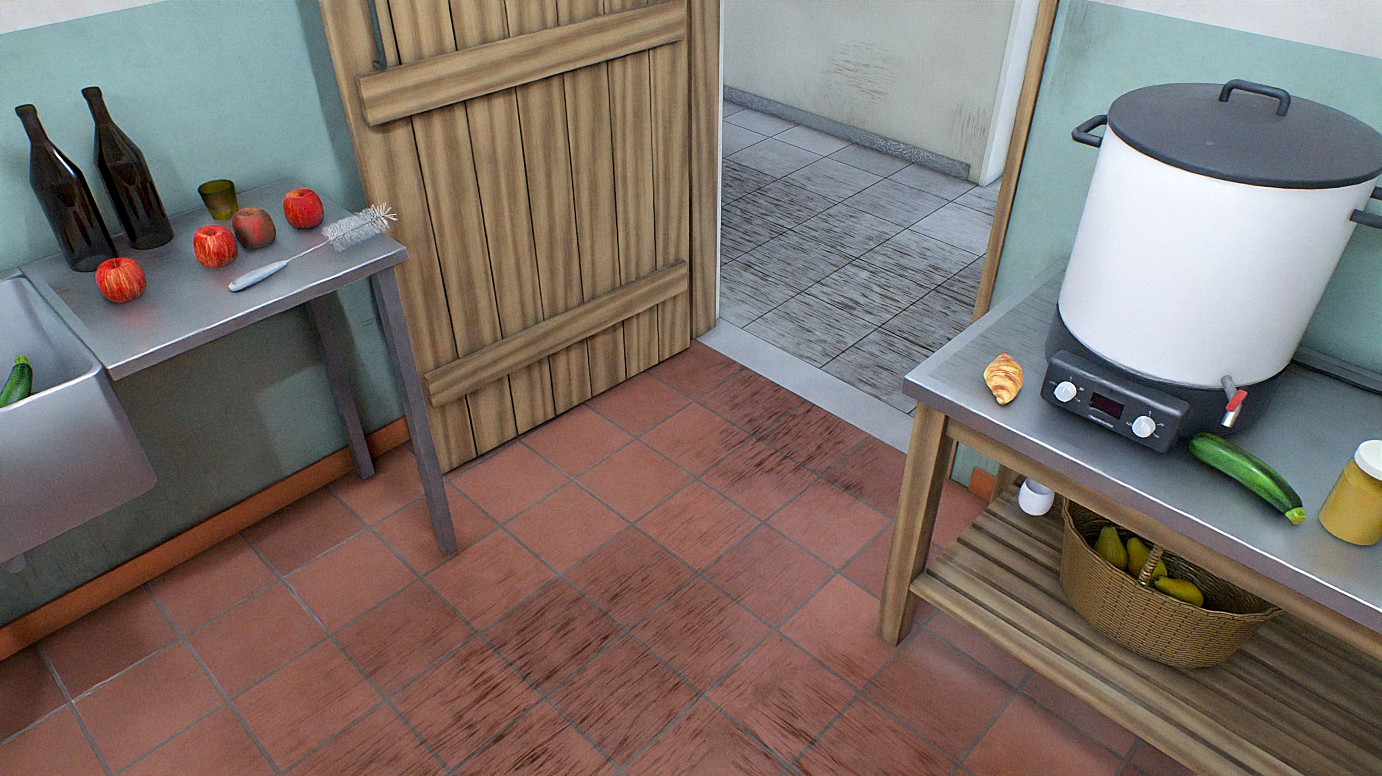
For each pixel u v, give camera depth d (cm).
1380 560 128.8
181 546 225.6
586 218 243.0
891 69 401.4
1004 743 187.6
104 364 149.3
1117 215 137.3
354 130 189.5
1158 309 137.2
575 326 255.5
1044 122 187.1
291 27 192.9
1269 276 129.0
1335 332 166.2
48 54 164.4
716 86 258.5
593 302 256.6
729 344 301.2
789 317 313.8
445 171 208.2
